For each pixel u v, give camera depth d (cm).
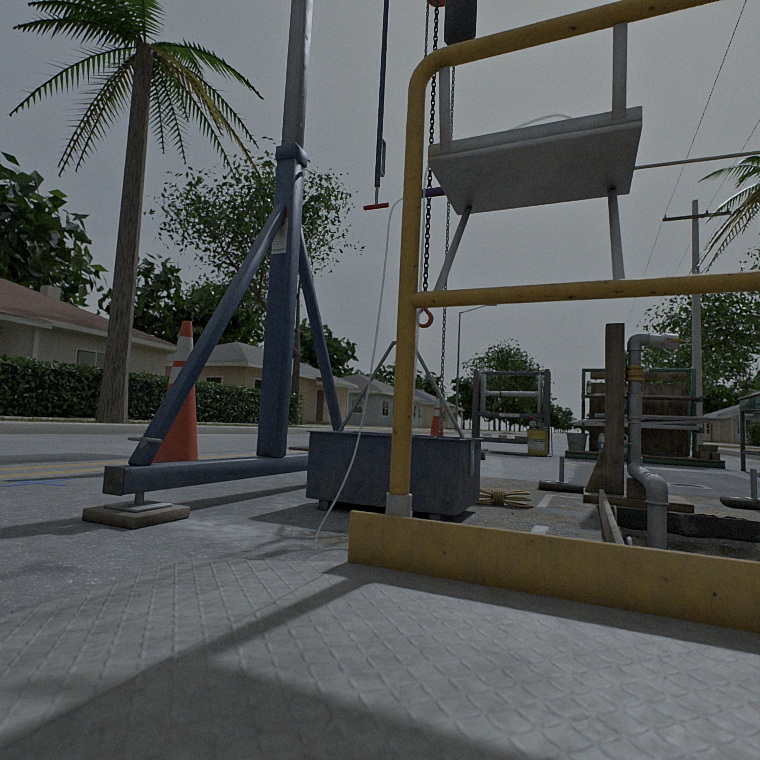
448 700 49.3
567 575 81.1
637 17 89.7
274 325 220.1
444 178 112.7
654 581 76.2
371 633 64.2
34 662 57.0
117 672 52.3
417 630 65.8
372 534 95.2
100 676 51.6
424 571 90.4
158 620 68.9
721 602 72.7
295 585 81.9
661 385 675.8
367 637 62.9
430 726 44.9
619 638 66.4
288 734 42.7
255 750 40.5
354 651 58.9
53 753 39.0
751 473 253.0
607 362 254.3
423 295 98.9
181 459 282.8
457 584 86.0
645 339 249.4
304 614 69.3
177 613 71.5
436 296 97.6
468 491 181.2
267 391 217.8
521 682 53.5
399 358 99.1
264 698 48.1
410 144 103.1
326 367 261.5
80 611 76.5
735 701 51.8
